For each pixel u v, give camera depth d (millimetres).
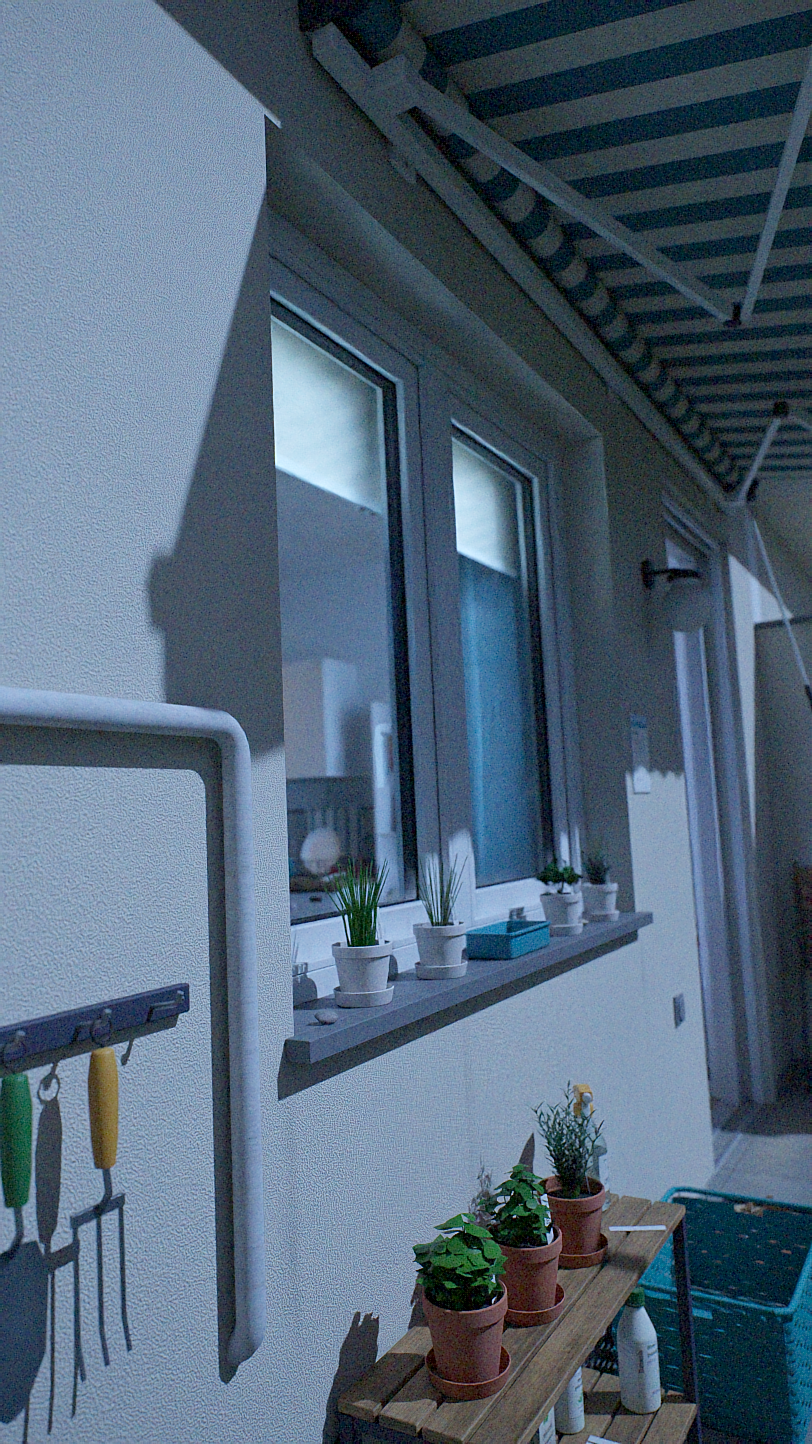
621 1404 1785
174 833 1117
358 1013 1394
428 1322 1294
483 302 2054
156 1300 1028
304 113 1508
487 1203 1473
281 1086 1239
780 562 5316
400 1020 1425
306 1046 1235
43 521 997
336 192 1598
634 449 2969
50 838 967
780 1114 3718
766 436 3068
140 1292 1011
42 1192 921
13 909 923
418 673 1960
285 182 1567
